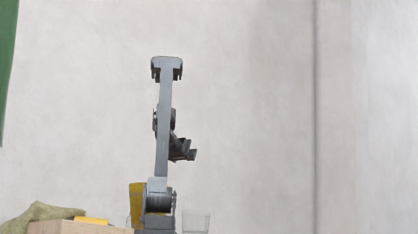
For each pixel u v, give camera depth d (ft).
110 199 9.111
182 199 9.896
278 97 11.591
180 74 6.322
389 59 14.014
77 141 8.937
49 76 8.829
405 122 14.003
